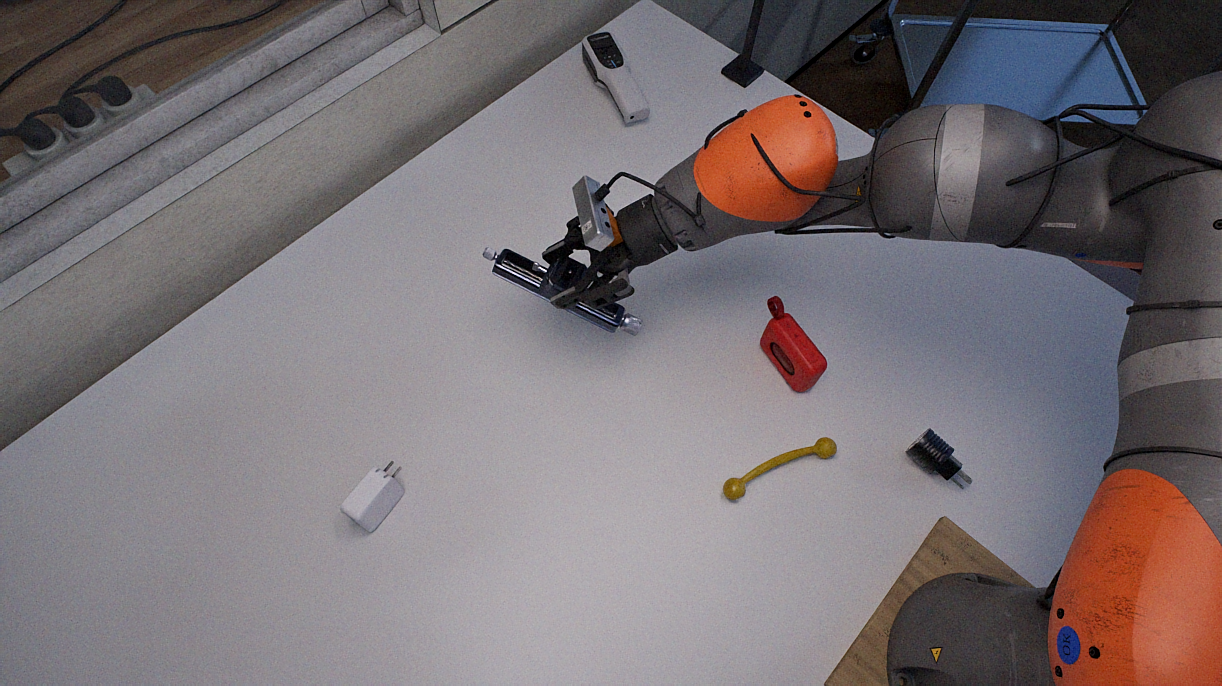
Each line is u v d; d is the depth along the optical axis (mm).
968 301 1037
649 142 1172
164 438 908
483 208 1099
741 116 707
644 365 975
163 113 897
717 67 1263
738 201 701
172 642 793
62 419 917
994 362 989
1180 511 447
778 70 2238
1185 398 486
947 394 964
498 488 888
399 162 1192
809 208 727
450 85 1163
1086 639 450
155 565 833
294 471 892
